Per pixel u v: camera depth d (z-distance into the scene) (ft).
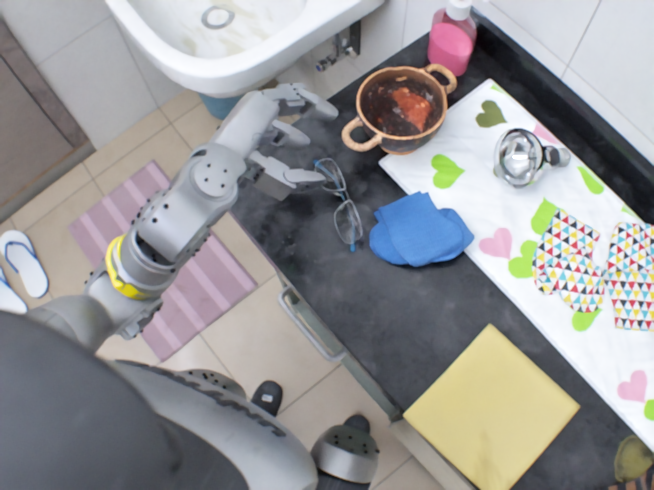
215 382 2.590
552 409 1.982
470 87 2.622
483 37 2.645
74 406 0.539
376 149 2.477
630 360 2.079
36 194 5.278
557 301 2.189
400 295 2.205
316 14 2.890
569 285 2.170
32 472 0.474
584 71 2.300
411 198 2.352
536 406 1.988
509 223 2.332
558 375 2.065
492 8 2.531
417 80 2.378
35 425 0.503
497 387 2.023
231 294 4.906
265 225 2.324
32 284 4.853
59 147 5.009
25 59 4.001
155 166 5.434
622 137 2.331
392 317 2.168
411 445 3.571
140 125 5.650
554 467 1.911
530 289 2.211
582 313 2.167
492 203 2.370
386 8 3.282
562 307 2.178
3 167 4.619
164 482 0.615
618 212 2.355
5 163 4.606
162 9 3.498
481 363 2.061
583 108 2.390
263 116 1.791
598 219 2.340
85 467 0.509
